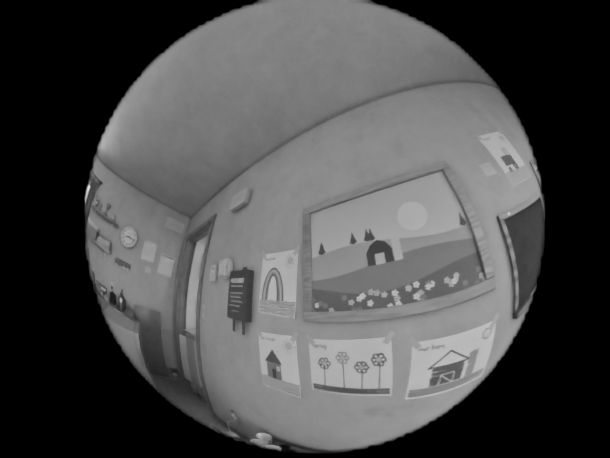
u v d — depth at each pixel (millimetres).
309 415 296
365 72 633
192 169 1229
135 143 714
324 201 646
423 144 513
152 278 1253
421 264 379
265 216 866
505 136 254
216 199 1537
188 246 1716
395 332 344
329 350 413
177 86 505
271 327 560
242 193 1058
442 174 425
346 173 673
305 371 410
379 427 162
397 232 454
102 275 489
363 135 715
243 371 523
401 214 468
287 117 933
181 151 1014
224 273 806
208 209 1588
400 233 448
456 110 452
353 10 218
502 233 248
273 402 380
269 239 771
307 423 271
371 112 762
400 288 386
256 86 700
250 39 398
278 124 977
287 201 811
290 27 365
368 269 460
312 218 662
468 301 262
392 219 479
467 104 413
